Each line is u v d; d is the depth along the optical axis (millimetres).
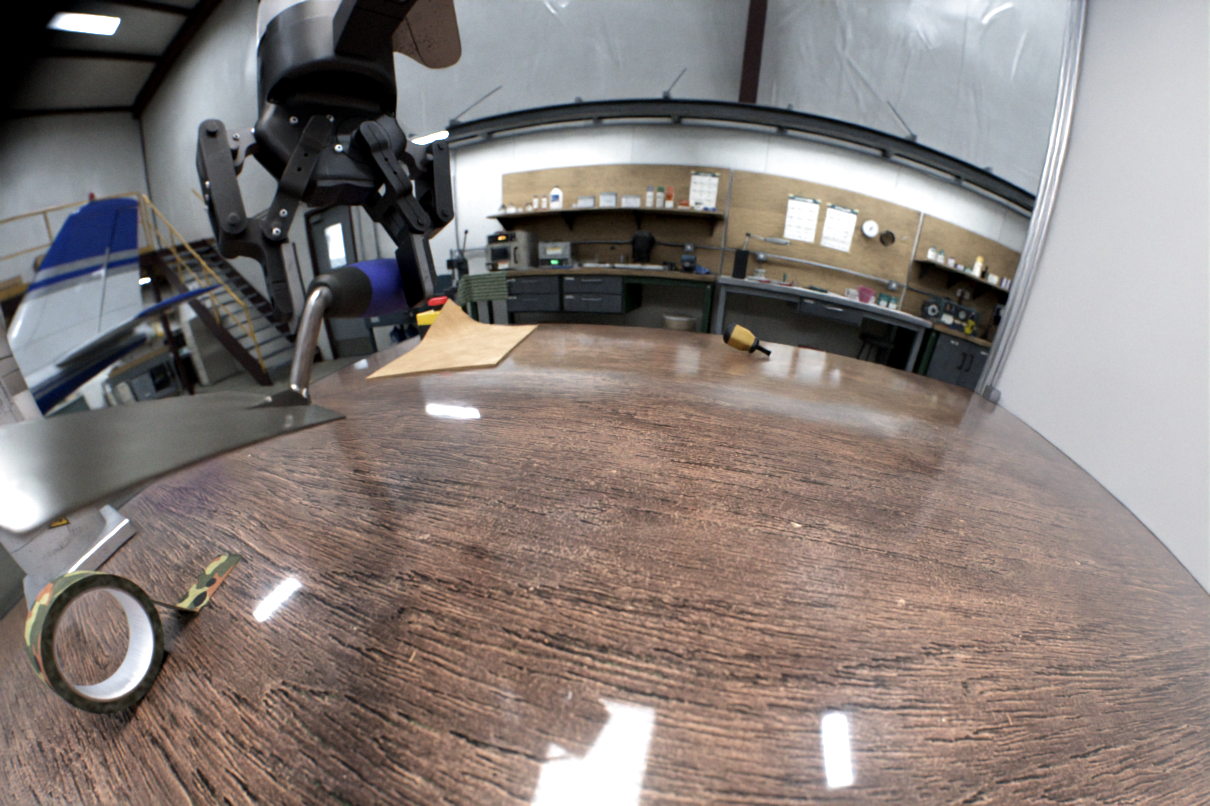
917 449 344
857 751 116
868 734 121
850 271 2861
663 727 121
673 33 1815
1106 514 298
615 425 310
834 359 642
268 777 70
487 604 154
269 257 80
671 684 135
